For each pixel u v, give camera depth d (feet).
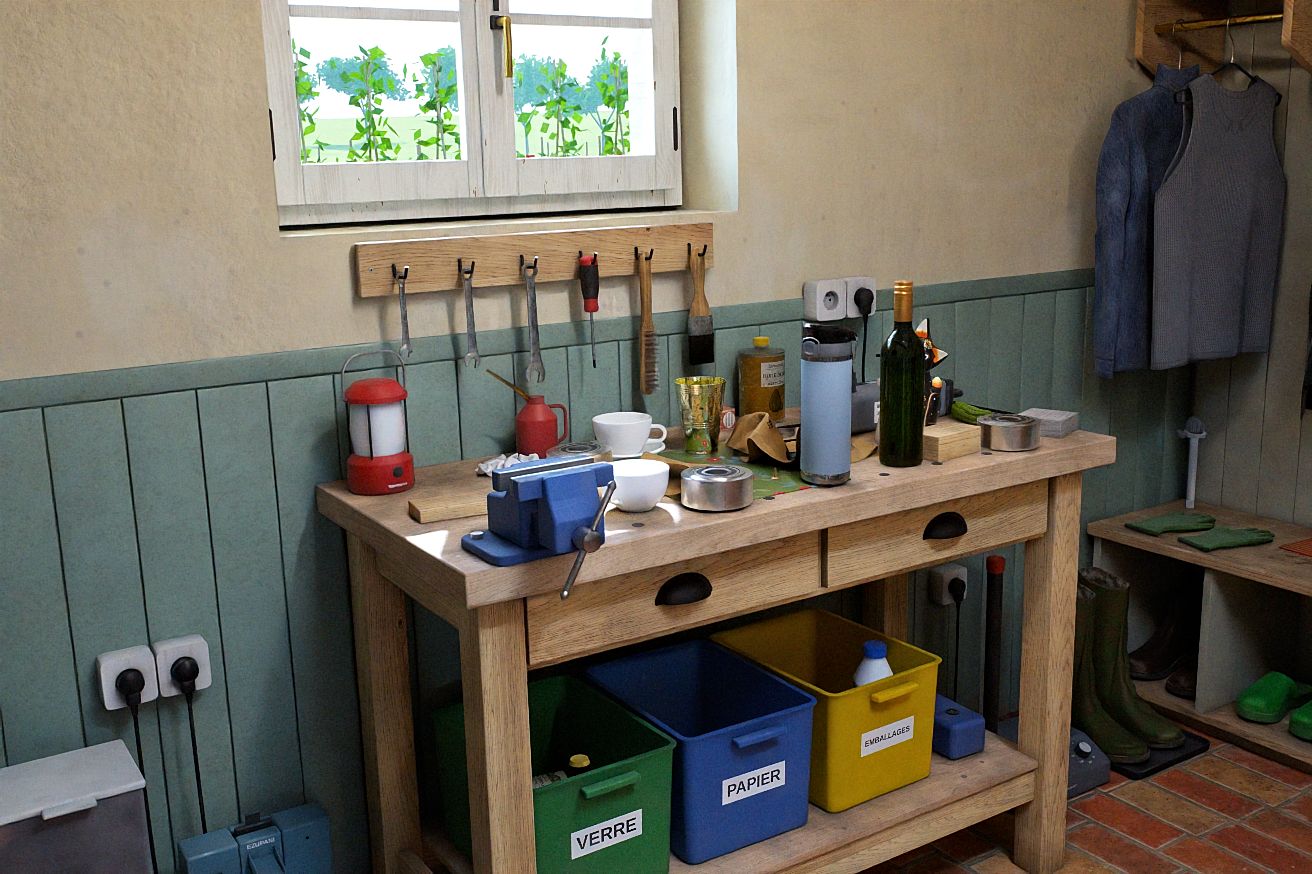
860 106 8.810
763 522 6.331
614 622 6.170
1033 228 9.939
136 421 6.555
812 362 6.603
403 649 7.185
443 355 7.410
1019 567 10.465
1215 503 11.182
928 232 9.342
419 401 7.379
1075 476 7.797
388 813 7.305
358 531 6.588
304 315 6.956
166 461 6.668
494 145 7.889
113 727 6.745
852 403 7.862
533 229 7.619
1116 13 10.046
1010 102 9.578
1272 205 10.046
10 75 6.017
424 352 7.343
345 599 7.332
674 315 8.230
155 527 6.694
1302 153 10.110
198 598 6.877
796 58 8.452
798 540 6.720
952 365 9.665
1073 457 7.528
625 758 7.226
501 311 7.596
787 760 7.237
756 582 6.612
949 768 8.066
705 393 7.374
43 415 6.323
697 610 6.433
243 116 6.622
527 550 5.637
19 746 6.509
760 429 7.159
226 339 6.754
